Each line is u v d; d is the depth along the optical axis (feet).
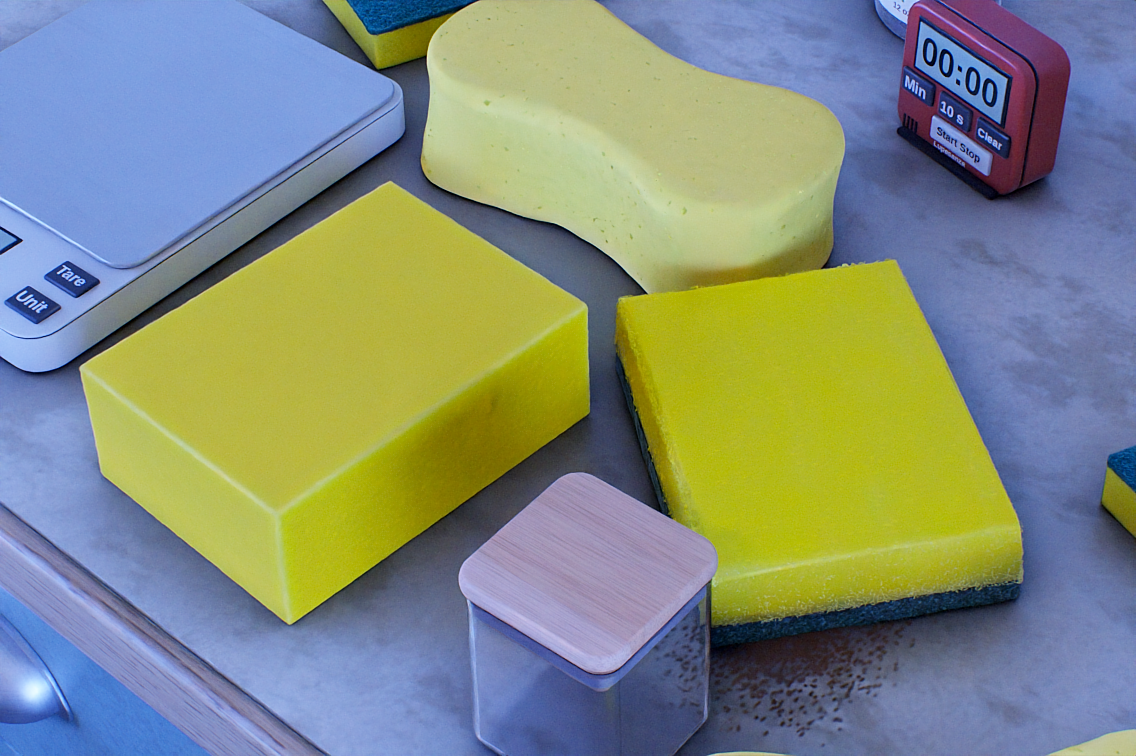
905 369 2.822
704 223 2.954
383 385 2.724
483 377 2.737
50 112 3.313
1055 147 3.229
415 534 2.789
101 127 3.284
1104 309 3.071
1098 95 3.422
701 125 3.068
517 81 3.151
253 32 3.450
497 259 2.889
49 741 3.290
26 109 3.319
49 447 2.921
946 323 3.057
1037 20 3.568
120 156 3.233
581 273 3.148
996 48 3.139
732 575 2.582
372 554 2.743
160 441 2.696
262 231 3.230
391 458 2.679
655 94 3.121
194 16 3.485
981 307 3.079
